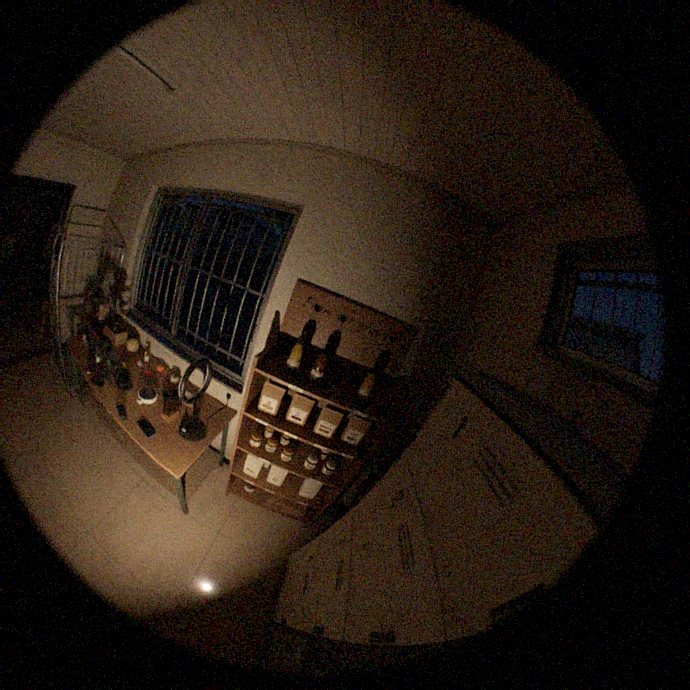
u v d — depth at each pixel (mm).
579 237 260
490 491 185
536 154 252
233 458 1103
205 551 650
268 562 763
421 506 327
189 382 1457
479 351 900
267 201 1206
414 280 1105
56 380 820
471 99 246
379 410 1000
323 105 605
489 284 955
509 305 737
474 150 496
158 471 953
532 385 464
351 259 1136
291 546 970
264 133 948
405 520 333
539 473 114
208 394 1443
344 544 474
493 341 804
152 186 1216
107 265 1454
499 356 725
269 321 1264
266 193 1130
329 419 1041
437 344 1146
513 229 746
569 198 257
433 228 1031
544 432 145
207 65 264
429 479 363
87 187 850
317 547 623
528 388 480
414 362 1184
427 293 1106
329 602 230
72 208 778
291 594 400
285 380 959
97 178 925
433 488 330
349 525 548
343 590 256
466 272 1043
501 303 807
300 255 1171
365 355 1183
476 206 888
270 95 560
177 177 1173
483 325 931
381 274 1128
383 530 373
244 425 1125
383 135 716
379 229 1083
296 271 1190
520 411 217
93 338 748
